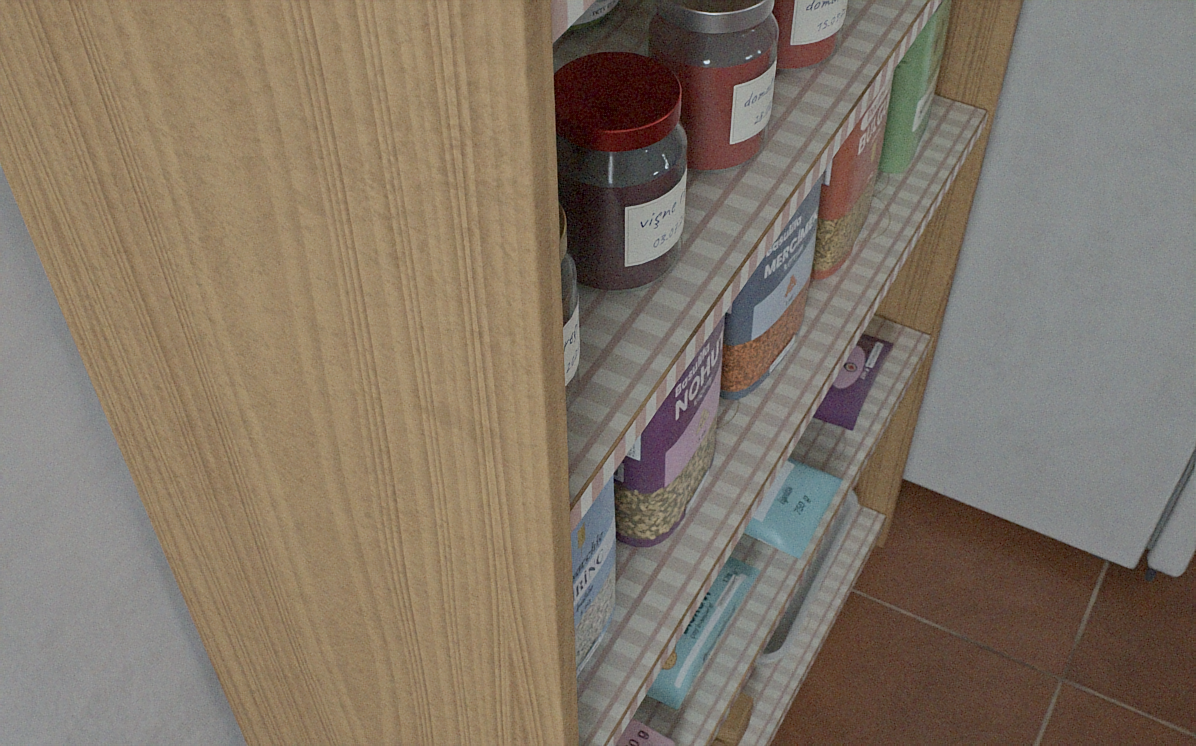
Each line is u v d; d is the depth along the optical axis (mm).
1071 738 1822
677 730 1346
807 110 918
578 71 749
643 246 774
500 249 548
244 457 794
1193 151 1458
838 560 1918
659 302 802
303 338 670
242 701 1106
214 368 737
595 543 917
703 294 806
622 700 990
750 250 830
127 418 839
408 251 579
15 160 692
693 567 1064
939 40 1289
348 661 930
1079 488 1886
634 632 1027
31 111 652
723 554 1073
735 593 1401
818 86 936
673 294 806
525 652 785
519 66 474
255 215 618
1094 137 1507
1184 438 1733
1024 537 2036
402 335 625
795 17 904
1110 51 1429
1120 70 1437
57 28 595
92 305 759
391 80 511
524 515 680
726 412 1166
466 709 885
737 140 852
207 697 1125
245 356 711
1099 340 1695
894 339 1685
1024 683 1877
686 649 1351
